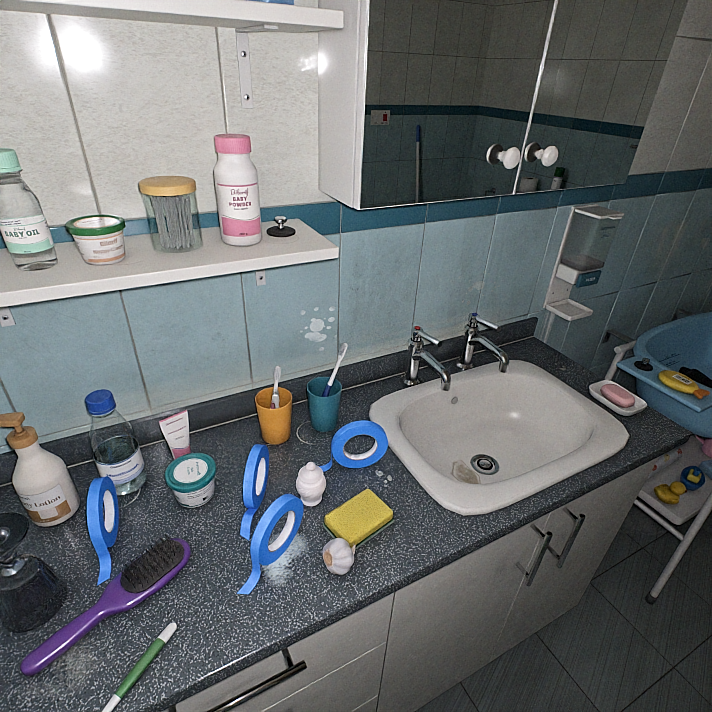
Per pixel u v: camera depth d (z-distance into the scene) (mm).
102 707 540
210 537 738
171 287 790
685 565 1666
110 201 683
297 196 815
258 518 772
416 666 1005
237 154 631
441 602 890
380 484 846
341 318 997
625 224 1312
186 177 651
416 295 1071
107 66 605
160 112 657
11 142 597
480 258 1106
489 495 817
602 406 1074
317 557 715
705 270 1681
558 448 1103
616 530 1215
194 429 942
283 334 947
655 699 1302
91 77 603
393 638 867
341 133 706
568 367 1212
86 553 705
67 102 604
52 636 587
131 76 622
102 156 651
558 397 1106
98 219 615
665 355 1583
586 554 1193
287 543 720
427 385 1095
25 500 704
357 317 1017
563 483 866
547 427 1137
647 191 1284
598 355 1619
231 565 698
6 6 483
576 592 1340
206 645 601
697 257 1605
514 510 808
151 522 757
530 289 1255
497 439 1151
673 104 1157
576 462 896
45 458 704
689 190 1379
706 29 1081
